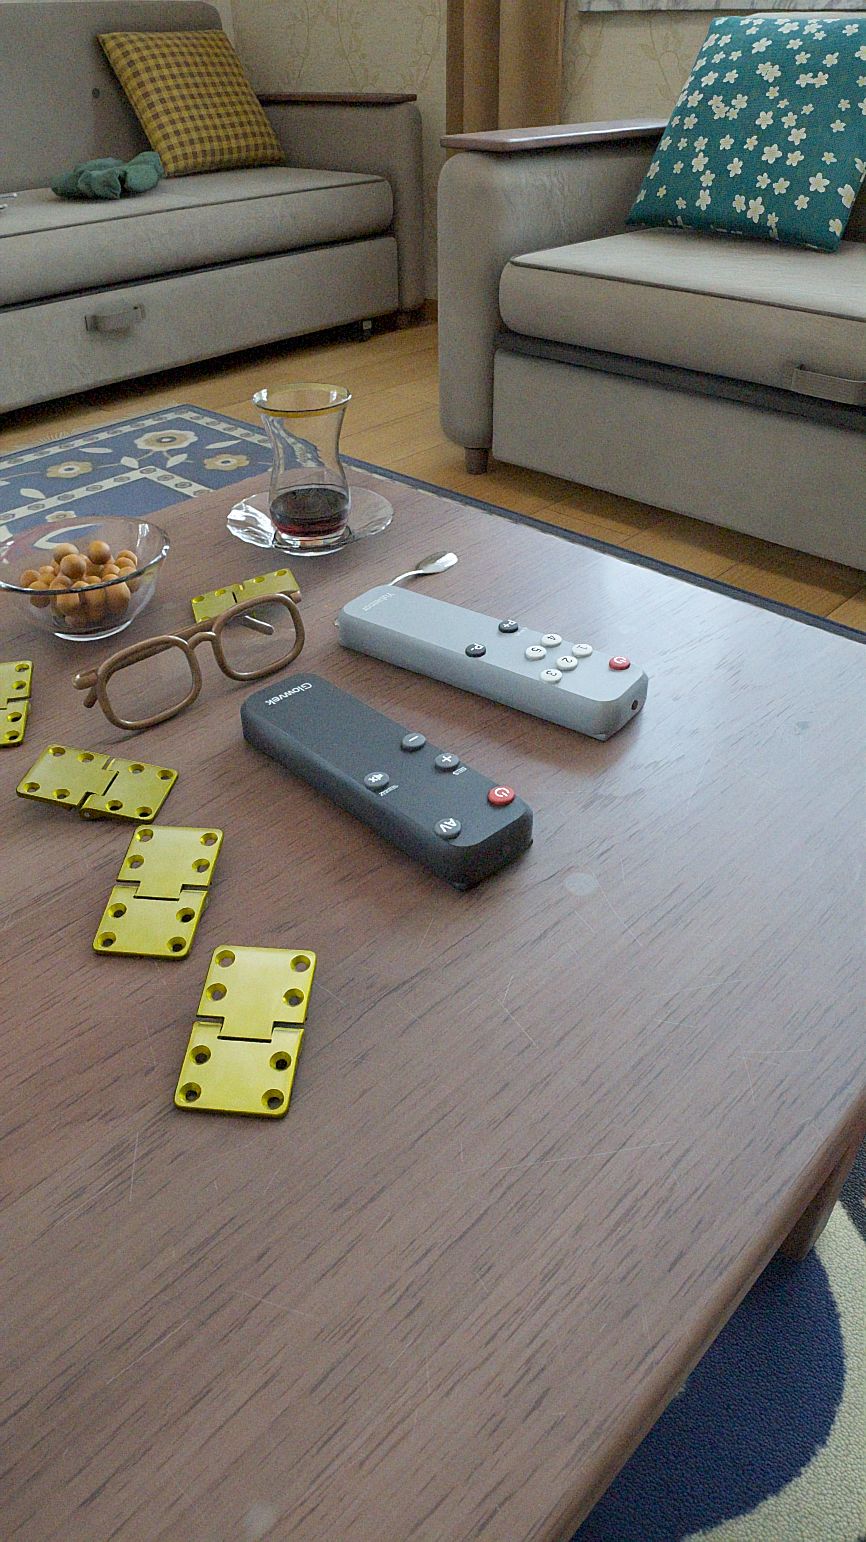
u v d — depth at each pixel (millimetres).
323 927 399
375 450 2170
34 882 422
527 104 2482
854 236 1878
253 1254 292
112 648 580
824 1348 685
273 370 2698
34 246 2110
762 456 1567
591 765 483
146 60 2639
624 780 473
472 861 406
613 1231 296
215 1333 274
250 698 496
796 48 1687
